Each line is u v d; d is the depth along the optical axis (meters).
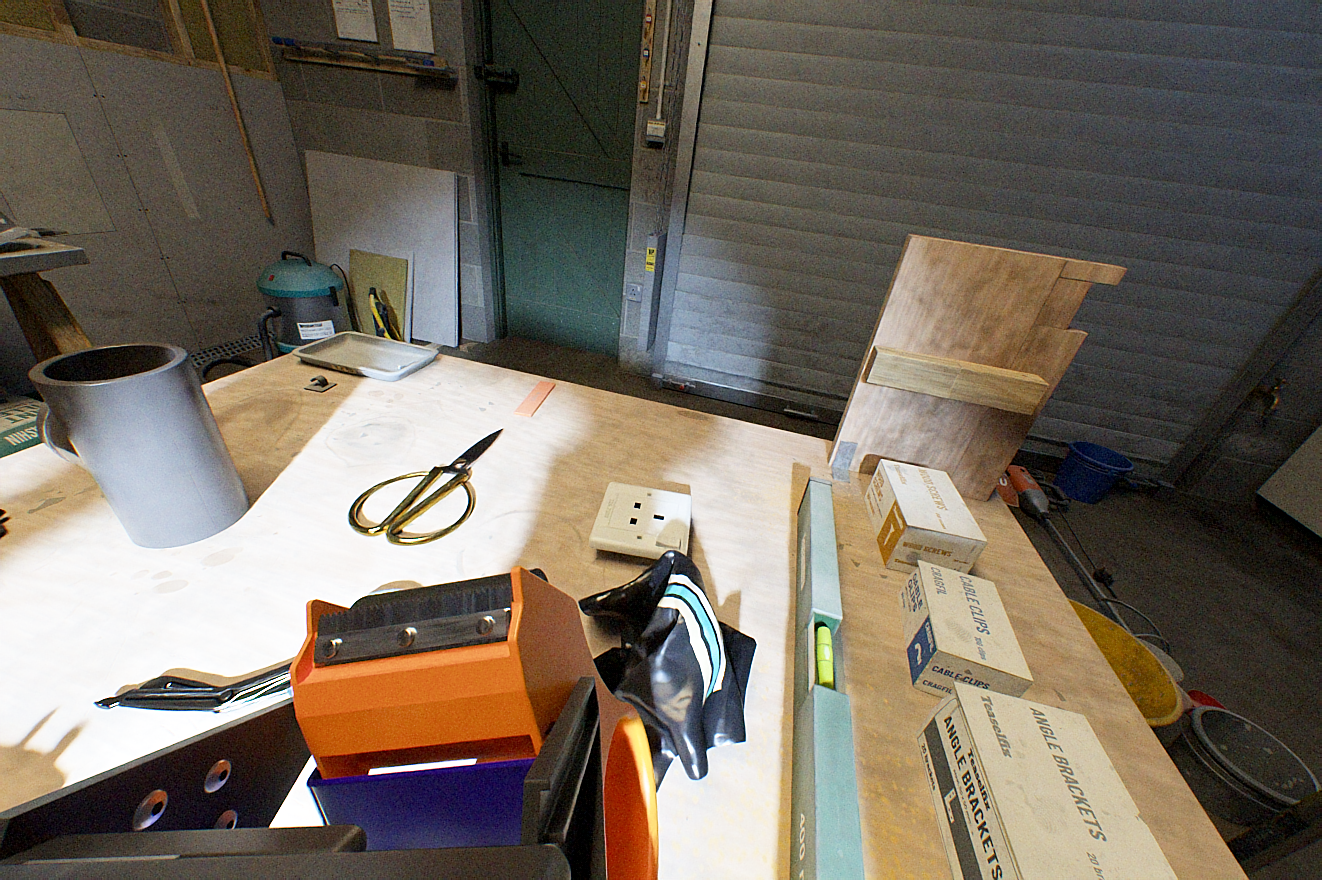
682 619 0.272
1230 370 1.922
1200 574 1.739
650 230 2.283
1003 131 1.766
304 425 0.531
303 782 0.251
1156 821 0.284
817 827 0.220
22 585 0.328
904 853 0.256
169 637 0.309
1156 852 0.218
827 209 2.010
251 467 0.460
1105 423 2.122
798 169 1.974
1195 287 1.829
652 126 2.035
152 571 0.349
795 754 0.283
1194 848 0.274
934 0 1.653
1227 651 1.435
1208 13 1.514
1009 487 1.767
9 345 1.701
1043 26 1.617
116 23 1.838
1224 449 2.120
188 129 2.063
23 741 0.252
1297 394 1.957
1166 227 1.773
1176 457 2.094
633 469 0.533
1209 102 1.599
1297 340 1.873
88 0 1.756
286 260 2.237
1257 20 1.496
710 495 0.509
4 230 1.094
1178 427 2.058
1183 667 1.364
